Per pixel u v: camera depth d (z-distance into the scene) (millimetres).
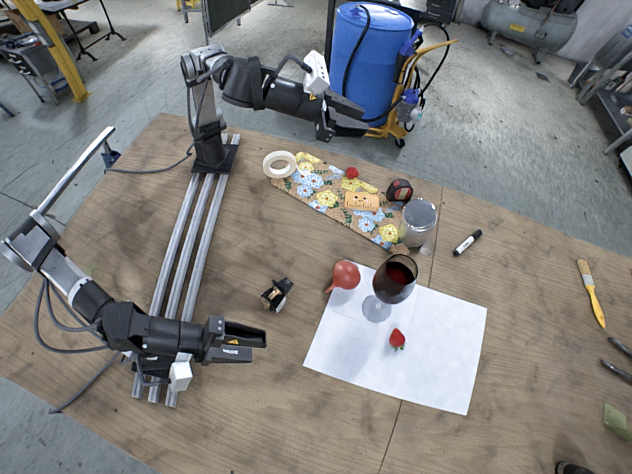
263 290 813
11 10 3157
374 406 665
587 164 2498
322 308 793
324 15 3831
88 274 805
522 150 2492
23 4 1973
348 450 608
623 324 764
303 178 1011
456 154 2373
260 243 886
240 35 3388
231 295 801
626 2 3397
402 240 893
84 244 856
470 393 673
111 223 901
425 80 2968
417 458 593
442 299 811
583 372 686
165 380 427
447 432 623
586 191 2284
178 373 398
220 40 3316
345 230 918
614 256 902
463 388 681
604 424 620
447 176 2234
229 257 859
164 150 1073
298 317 778
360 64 1886
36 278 782
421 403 665
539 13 3270
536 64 3693
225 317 769
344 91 2088
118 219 910
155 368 659
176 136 1114
